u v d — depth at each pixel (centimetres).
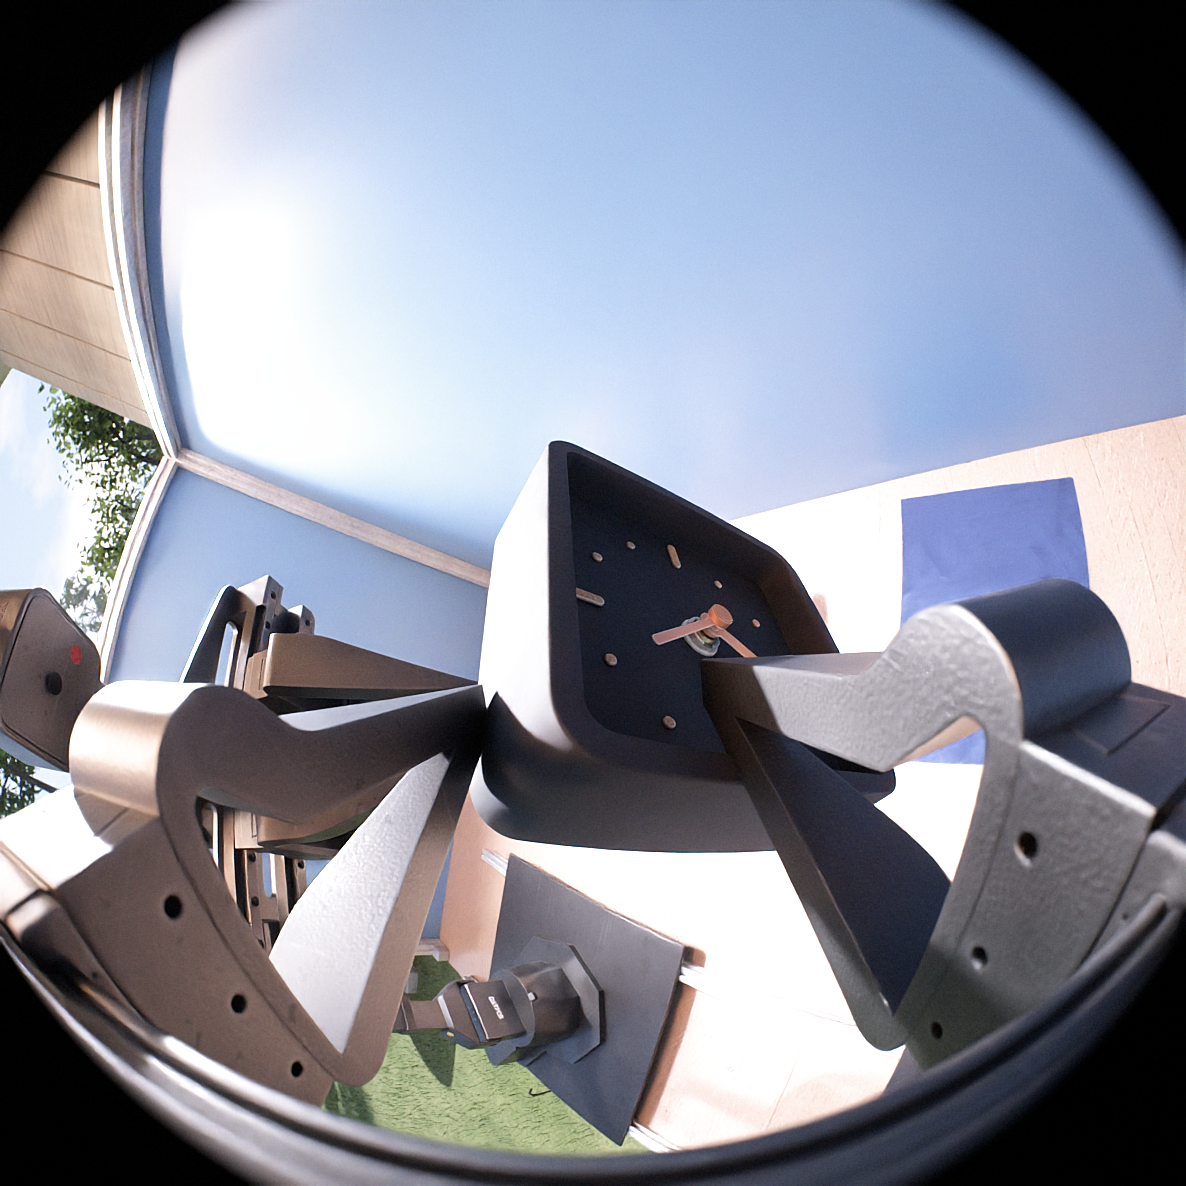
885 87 10.1
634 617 12.2
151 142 11.3
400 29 10.2
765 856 41.2
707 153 17.9
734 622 15.0
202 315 31.7
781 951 34.8
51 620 7.1
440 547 92.4
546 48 12.4
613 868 55.8
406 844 6.0
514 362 39.2
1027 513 30.2
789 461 45.7
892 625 39.7
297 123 15.0
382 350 38.7
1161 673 16.2
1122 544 21.5
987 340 23.0
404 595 91.7
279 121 14.4
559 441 14.1
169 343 35.1
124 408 60.5
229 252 24.8
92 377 48.8
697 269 26.6
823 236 21.2
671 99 14.9
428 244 26.8
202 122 12.0
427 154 19.3
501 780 8.0
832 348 30.1
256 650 14.7
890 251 20.3
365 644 85.0
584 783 6.9
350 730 5.1
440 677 13.6
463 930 76.2
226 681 14.6
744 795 8.0
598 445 50.3
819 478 47.2
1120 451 21.9
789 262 24.0
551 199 22.8
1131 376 16.8
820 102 12.6
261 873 12.3
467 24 10.6
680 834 9.3
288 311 33.0
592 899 56.2
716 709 8.8
